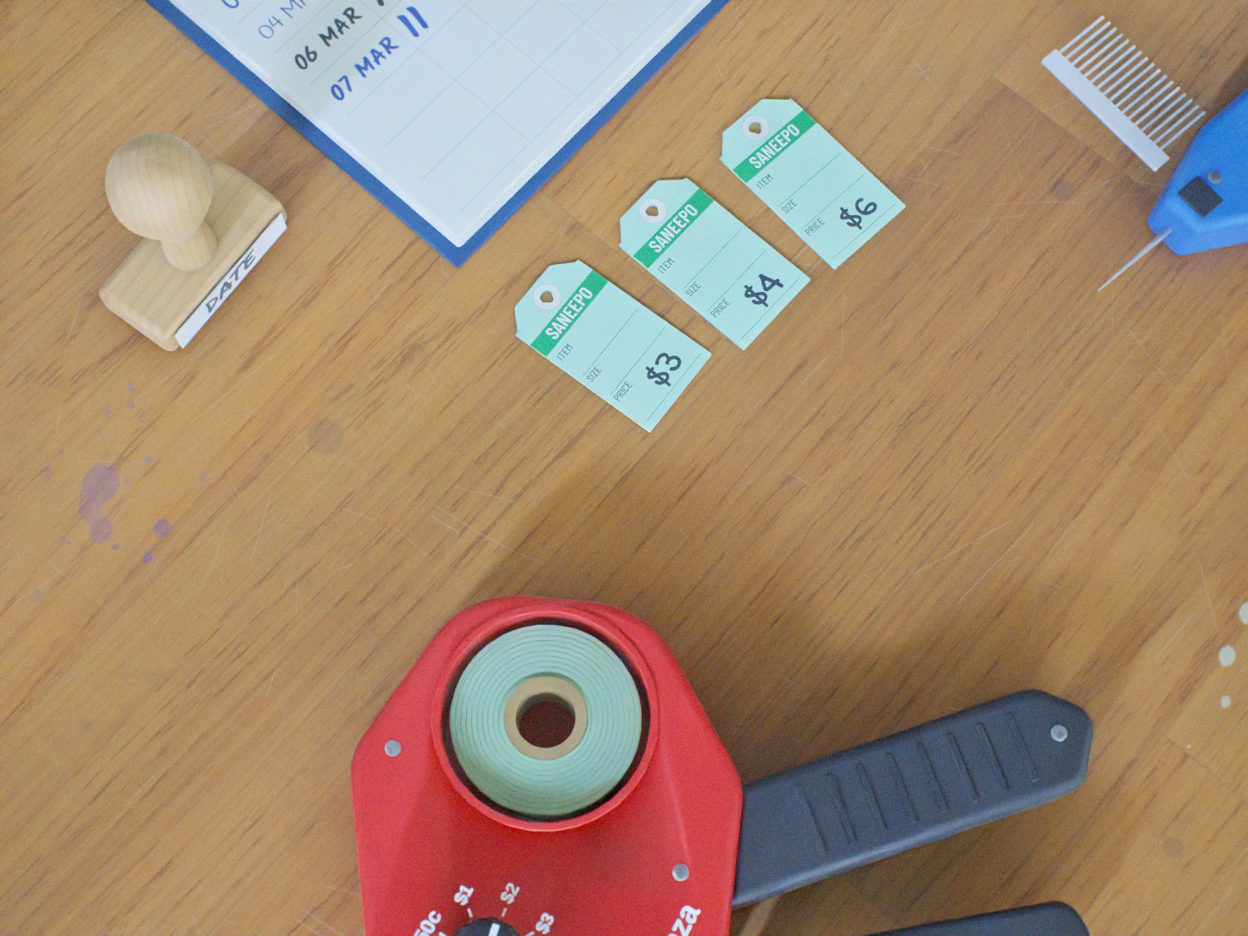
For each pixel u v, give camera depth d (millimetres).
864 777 533
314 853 555
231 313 610
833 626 577
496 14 632
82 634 576
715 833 525
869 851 528
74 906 550
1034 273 615
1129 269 615
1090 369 604
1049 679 572
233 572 582
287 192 623
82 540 586
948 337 607
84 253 616
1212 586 581
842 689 571
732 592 581
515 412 599
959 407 600
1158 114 633
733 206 622
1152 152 613
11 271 614
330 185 624
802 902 551
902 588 581
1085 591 581
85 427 597
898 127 631
